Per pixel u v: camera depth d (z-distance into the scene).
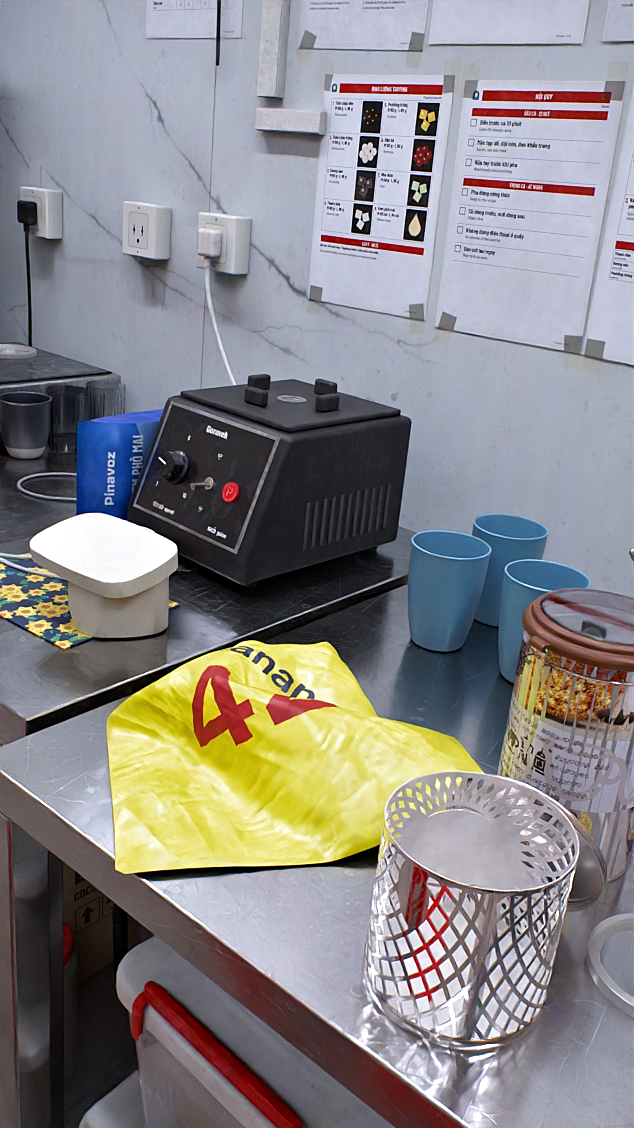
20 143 1.862
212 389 1.293
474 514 1.381
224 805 0.778
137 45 1.605
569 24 1.142
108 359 1.834
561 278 1.217
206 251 1.523
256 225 1.524
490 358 1.309
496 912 0.546
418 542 1.080
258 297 1.555
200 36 1.511
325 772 0.761
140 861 0.700
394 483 1.300
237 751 0.788
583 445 1.250
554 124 1.180
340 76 1.362
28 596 1.106
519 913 0.662
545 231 1.217
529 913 0.551
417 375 1.391
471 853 0.669
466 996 0.568
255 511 1.144
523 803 0.657
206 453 1.208
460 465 1.378
